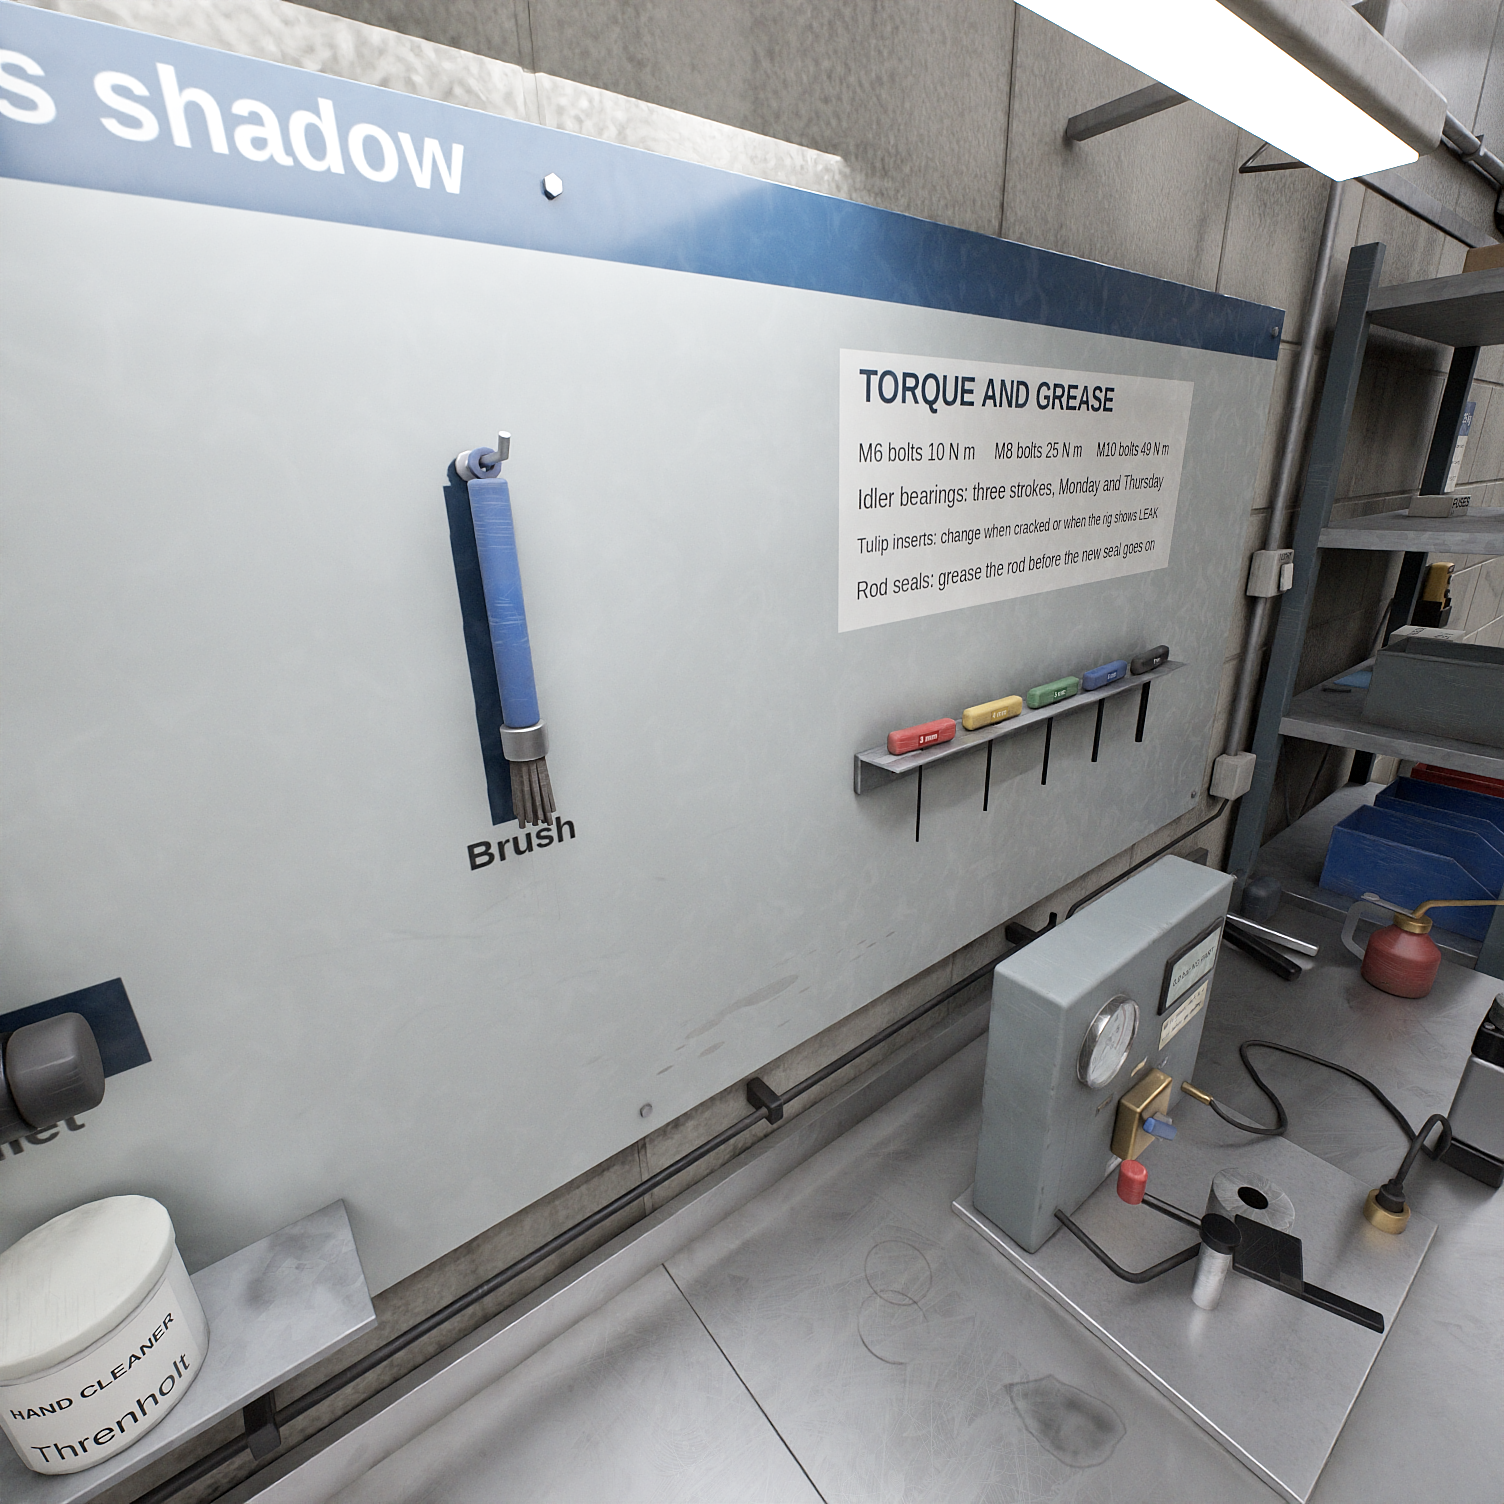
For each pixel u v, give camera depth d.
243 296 0.360
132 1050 0.410
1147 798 1.134
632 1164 0.696
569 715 0.520
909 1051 0.905
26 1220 0.399
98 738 0.368
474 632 0.467
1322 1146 0.814
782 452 0.573
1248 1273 0.601
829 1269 0.709
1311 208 1.036
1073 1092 0.658
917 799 0.735
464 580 0.455
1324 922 1.207
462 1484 0.563
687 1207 0.722
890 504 0.656
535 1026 0.567
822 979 0.764
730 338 0.523
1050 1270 0.688
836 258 0.559
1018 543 0.781
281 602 0.401
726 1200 0.756
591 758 0.539
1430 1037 0.959
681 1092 0.680
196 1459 0.511
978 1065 0.946
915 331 0.624
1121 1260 0.694
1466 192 1.394
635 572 0.523
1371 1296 0.654
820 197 0.538
